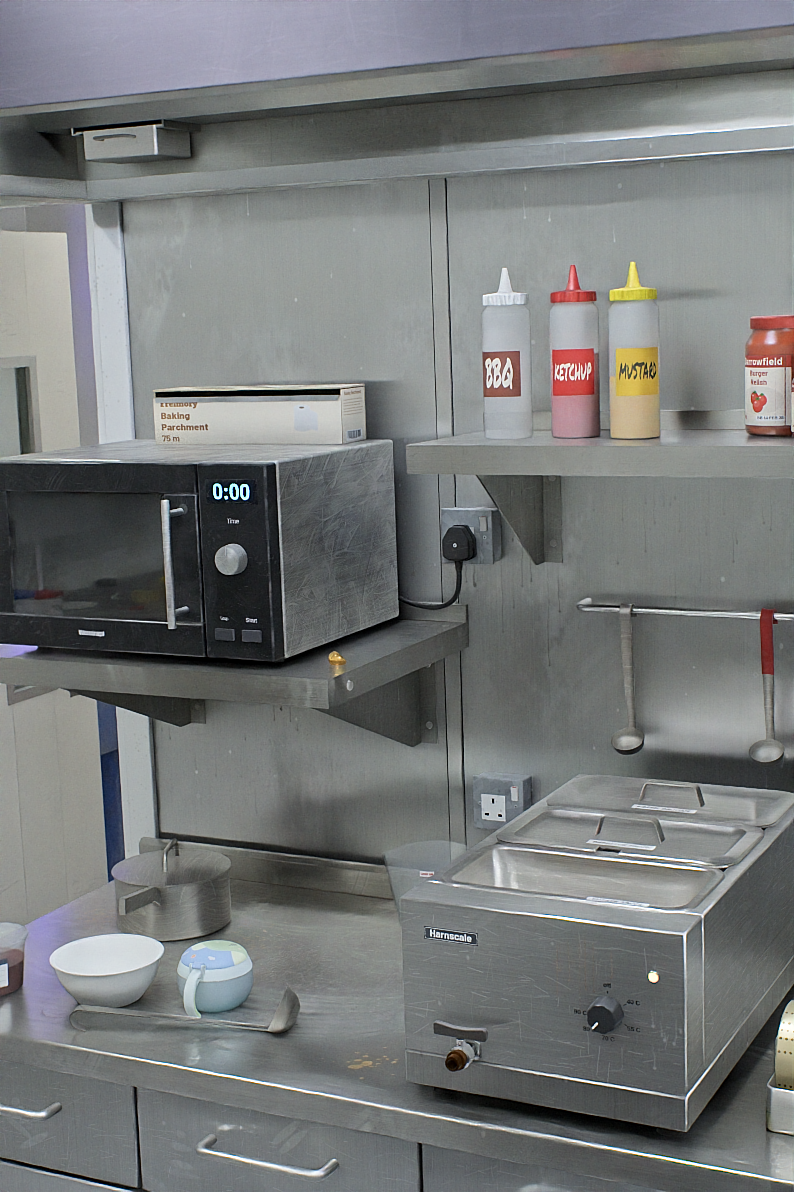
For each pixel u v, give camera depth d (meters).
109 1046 2.358
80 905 2.931
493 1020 2.100
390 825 2.923
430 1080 2.153
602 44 1.355
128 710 2.904
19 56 1.596
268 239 2.851
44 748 4.465
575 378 2.484
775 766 2.611
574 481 2.681
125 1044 2.363
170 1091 2.299
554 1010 2.061
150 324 2.978
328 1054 2.308
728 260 2.523
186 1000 2.415
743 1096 2.142
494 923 2.079
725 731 2.637
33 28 1.585
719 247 2.525
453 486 2.770
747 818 2.402
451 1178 2.157
